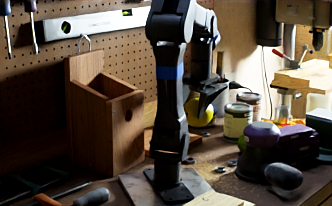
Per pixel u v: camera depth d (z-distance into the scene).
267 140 1.363
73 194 1.303
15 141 1.392
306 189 1.338
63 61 1.471
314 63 2.193
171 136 1.286
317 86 1.948
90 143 1.424
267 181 1.374
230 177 1.414
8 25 1.312
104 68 1.594
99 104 1.378
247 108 1.655
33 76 1.402
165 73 1.237
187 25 1.207
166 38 1.215
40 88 1.427
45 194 1.298
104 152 1.405
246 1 2.165
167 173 1.288
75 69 1.425
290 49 2.163
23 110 1.396
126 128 1.426
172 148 1.291
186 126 1.317
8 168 1.393
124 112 1.408
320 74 2.137
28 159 1.440
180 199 1.238
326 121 1.502
